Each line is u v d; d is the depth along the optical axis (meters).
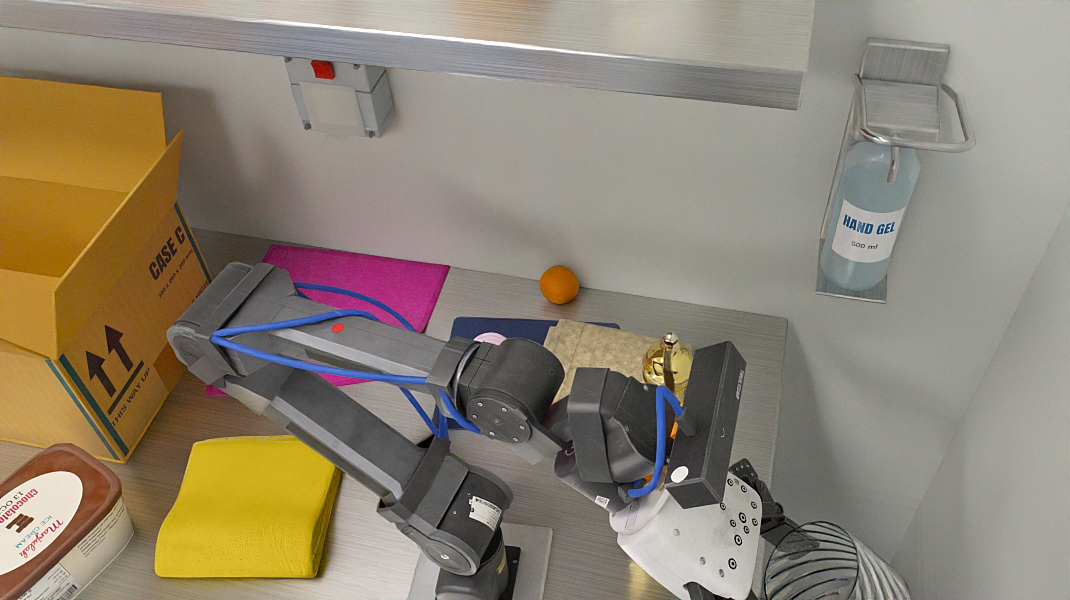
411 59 0.642
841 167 0.984
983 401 1.153
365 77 1.013
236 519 0.986
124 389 1.064
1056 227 0.984
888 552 1.529
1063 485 0.854
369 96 1.031
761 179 1.038
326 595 0.962
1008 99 0.892
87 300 0.957
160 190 1.031
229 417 1.126
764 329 1.174
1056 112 0.889
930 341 1.154
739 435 1.068
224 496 1.022
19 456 1.103
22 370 0.974
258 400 0.795
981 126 0.921
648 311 1.205
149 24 0.681
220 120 1.192
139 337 1.078
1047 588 0.854
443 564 0.849
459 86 1.052
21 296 1.278
